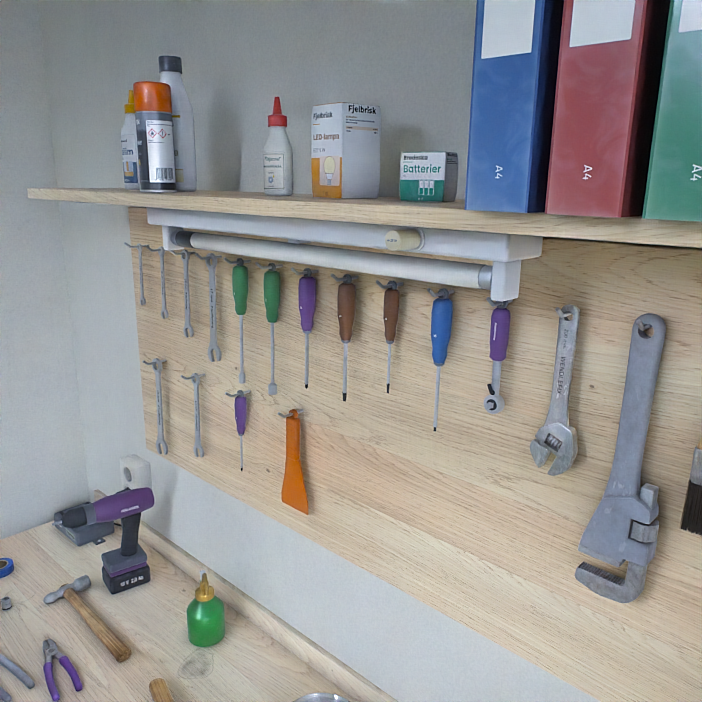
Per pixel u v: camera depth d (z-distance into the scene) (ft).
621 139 1.500
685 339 2.213
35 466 5.977
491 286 2.119
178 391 4.650
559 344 2.445
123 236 4.990
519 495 2.797
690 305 2.182
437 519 3.151
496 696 3.226
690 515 2.214
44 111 5.449
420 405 3.092
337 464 3.590
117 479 5.894
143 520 5.673
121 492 4.926
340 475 3.590
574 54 1.538
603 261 2.359
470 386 2.870
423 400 3.073
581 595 2.676
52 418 6.007
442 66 2.783
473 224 1.918
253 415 4.060
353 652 3.958
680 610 2.399
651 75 1.505
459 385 2.911
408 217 2.080
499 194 1.742
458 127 2.784
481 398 2.841
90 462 6.256
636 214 1.601
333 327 3.410
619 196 1.526
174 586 5.036
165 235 3.436
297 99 3.422
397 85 2.963
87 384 5.968
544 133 1.683
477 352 2.811
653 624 2.482
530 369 2.647
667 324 2.245
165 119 3.292
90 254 5.437
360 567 3.616
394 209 2.113
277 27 3.427
